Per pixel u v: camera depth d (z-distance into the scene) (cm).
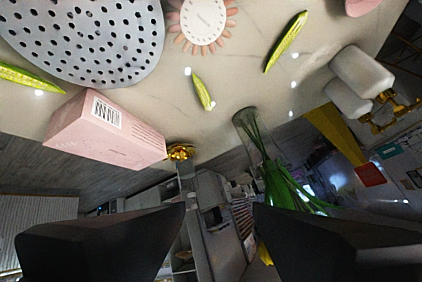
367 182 151.5
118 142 25.7
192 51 22.2
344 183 489.3
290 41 24.1
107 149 26.5
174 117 34.6
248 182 724.5
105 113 23.0
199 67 25.1
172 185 289.2
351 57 28.7
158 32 16.3
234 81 30.2
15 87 18.0
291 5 20.0
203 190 296.7
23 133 24.7
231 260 305.3
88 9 12.6
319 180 770.8
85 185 222.1
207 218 300.2
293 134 298.1
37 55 15.1
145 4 13.7
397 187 258.5
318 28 24.4
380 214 349.4
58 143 21.2
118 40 15.7
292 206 26.5
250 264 362.3
